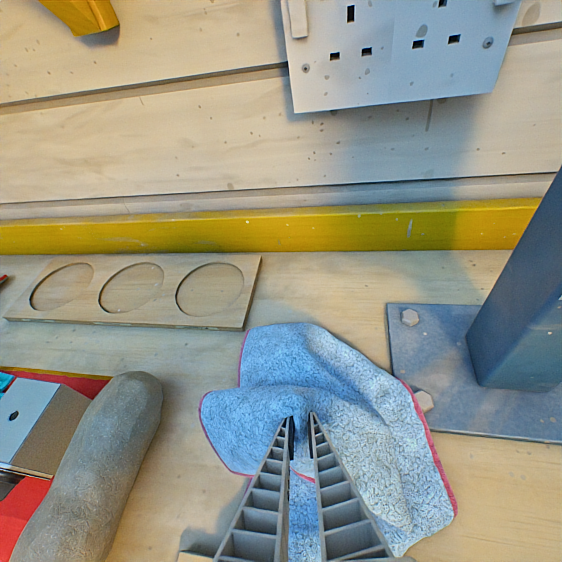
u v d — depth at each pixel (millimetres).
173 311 350
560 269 152
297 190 353
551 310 164
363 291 339
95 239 434
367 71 222
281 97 277
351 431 193
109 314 363
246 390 212
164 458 257
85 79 290
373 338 300
